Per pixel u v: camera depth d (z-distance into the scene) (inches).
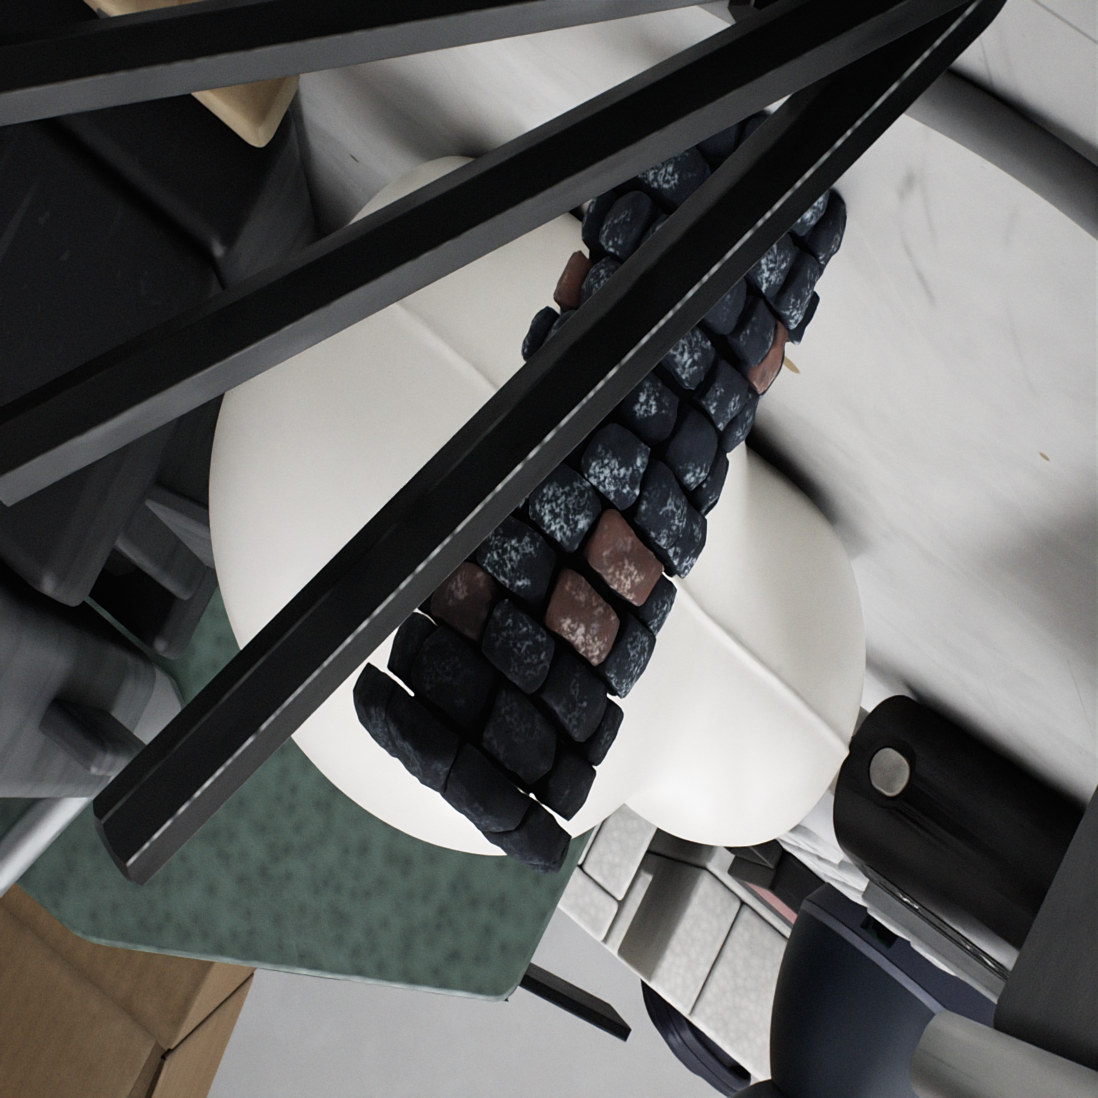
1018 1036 13.14
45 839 29.31
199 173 16.05
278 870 30.12
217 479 14.00
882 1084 32.20
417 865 30.21
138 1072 41.12
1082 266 8.98
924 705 19.02
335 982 90.83
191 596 22.39
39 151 16.00
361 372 13.31
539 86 12.22
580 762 9.95
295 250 18.63
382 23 5.25
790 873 38.64
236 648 30.27
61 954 41.24
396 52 5.31
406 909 30.17
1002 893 17.59
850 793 18.61
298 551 13.35
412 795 13.83
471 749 9.66
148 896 30.01
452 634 9.84
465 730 9.92
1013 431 11.31
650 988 68.10
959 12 5.97
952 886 17.92
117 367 5.42
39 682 17.27
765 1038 44.33
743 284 10.04
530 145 5.53
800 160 5.92
